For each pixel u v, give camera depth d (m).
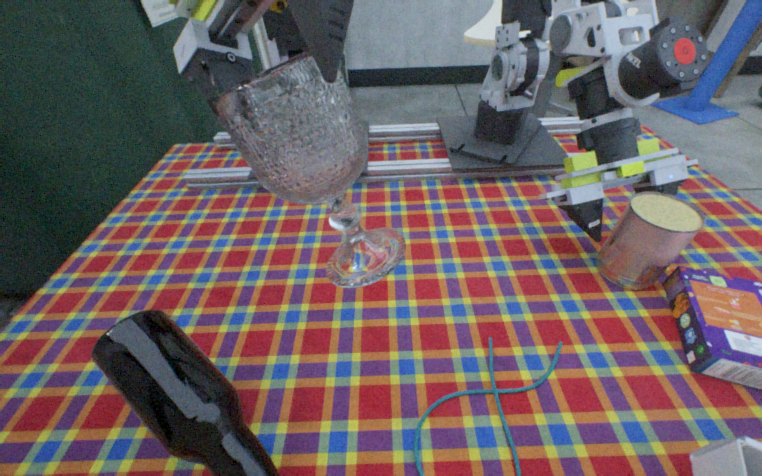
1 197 0.633
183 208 0.607
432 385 0.356
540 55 0.540
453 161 0.624
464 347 0.387
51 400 0.360
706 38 2.750
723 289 0.389
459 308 0.427
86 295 0.465
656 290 0.436
